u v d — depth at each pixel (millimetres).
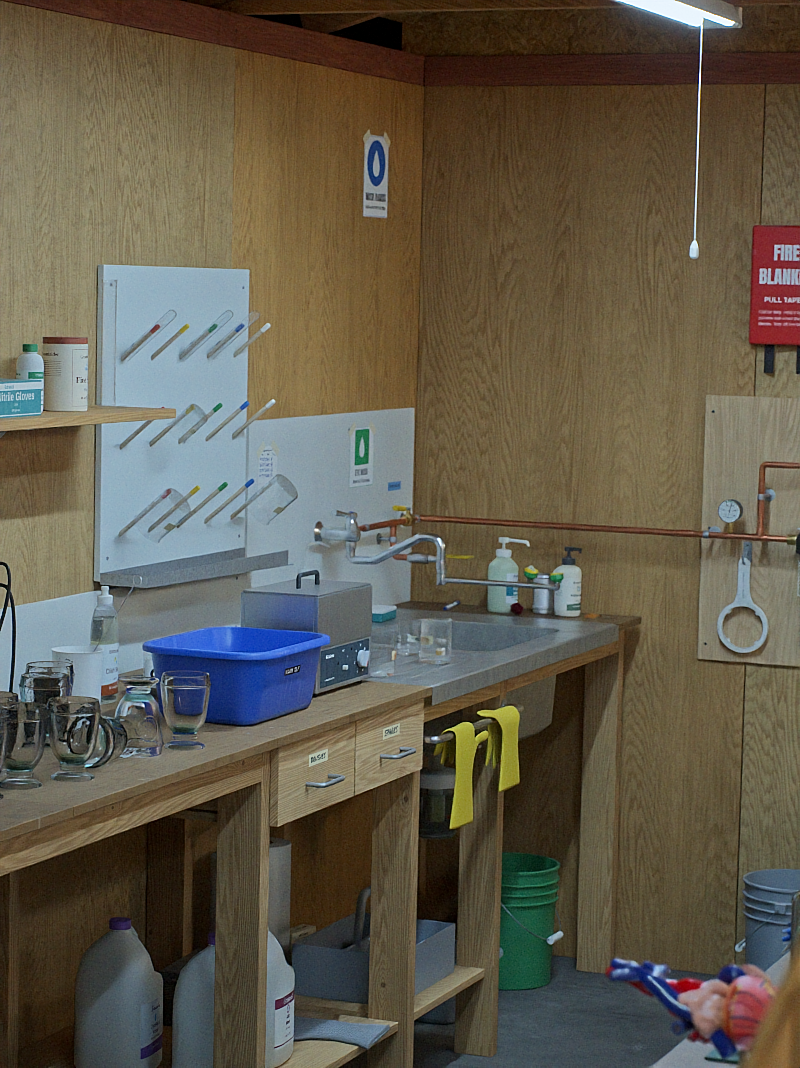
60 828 4257
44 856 4215
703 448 6826
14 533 5270
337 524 6659
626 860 6986
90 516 5543
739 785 6856
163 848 5837
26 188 5239
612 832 6867
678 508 6862
